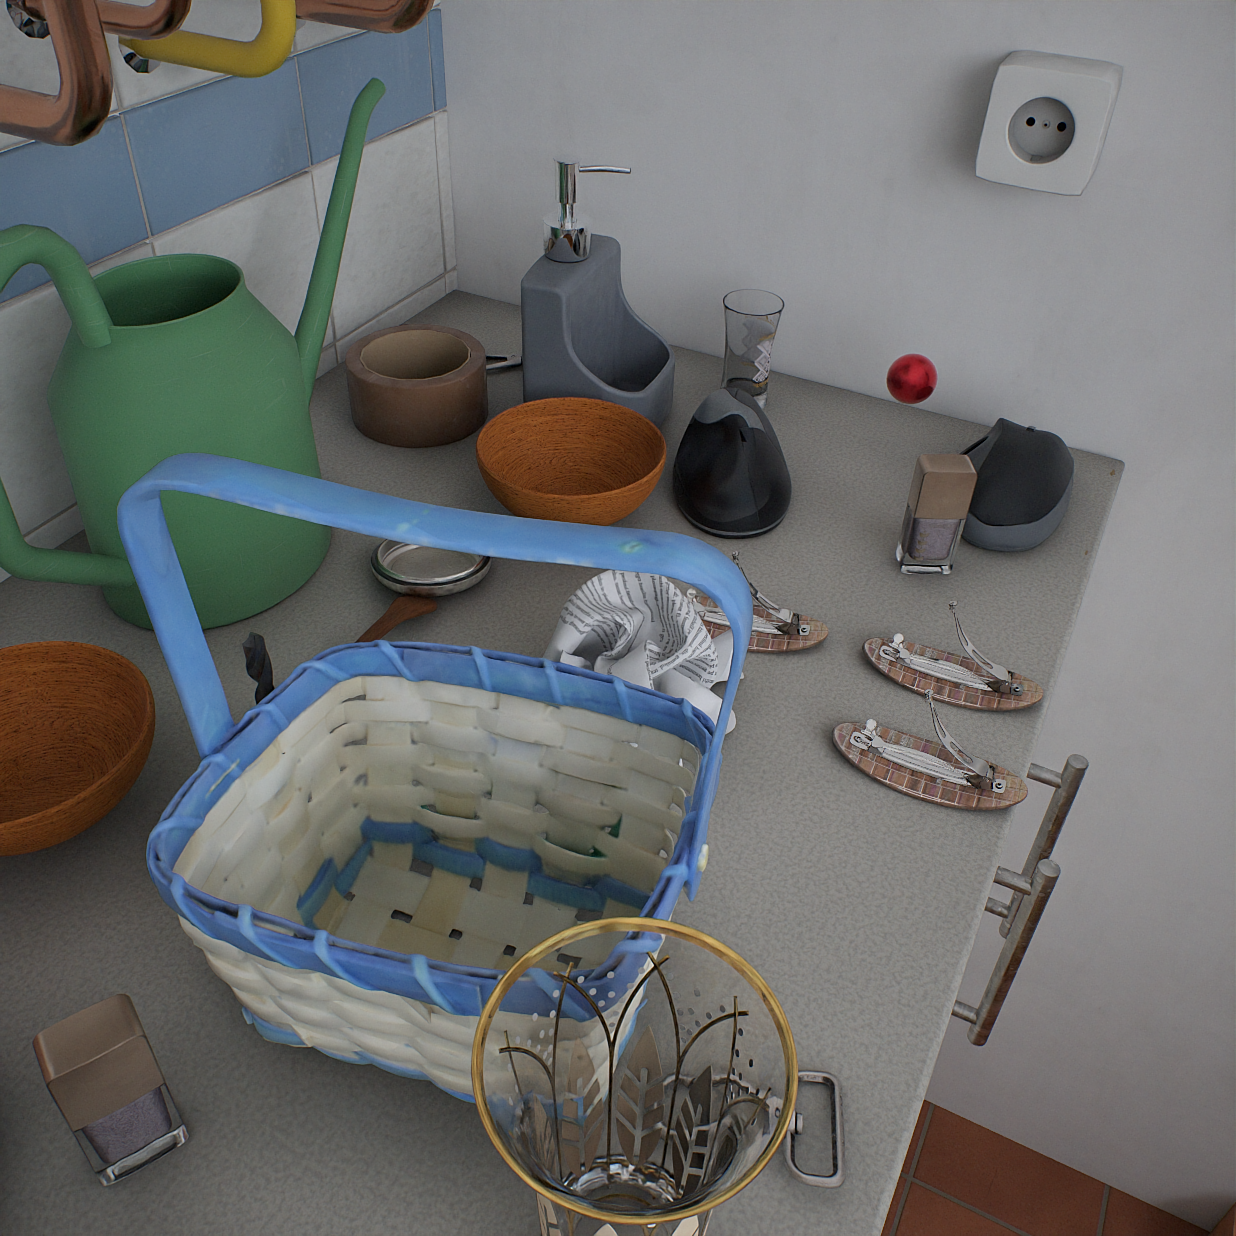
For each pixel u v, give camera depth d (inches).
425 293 38.69
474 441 32.37
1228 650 34.66
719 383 35.44
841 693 24.78
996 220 30.81
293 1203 16.27
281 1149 16.85
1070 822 41.20
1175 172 28.23
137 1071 15.34
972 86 29.25
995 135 28.14
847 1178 16.77
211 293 25.84
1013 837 42.86
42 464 26.88
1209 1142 47.23
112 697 22.29
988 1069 51.25
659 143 34.00
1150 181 28.59
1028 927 24.74
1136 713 37.38
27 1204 16.15
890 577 28.04
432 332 33.43
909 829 21.90
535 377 31.23
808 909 20.41
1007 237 30.92
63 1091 14.72
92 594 26.63
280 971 15.28
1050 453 29.22
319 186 32.39
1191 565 33.70
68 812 19.19
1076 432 33.06
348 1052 16.73
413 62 34.38
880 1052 18.33
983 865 21.29
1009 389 33.26
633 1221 10.48
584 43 33.35
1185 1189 49.60
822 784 22.73
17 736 22.21
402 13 27.62
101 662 22.16
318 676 18.71
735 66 31.72
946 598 27.46
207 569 24.77
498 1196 16.43
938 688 24.85
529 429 30.11
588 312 31.26
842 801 22.40
